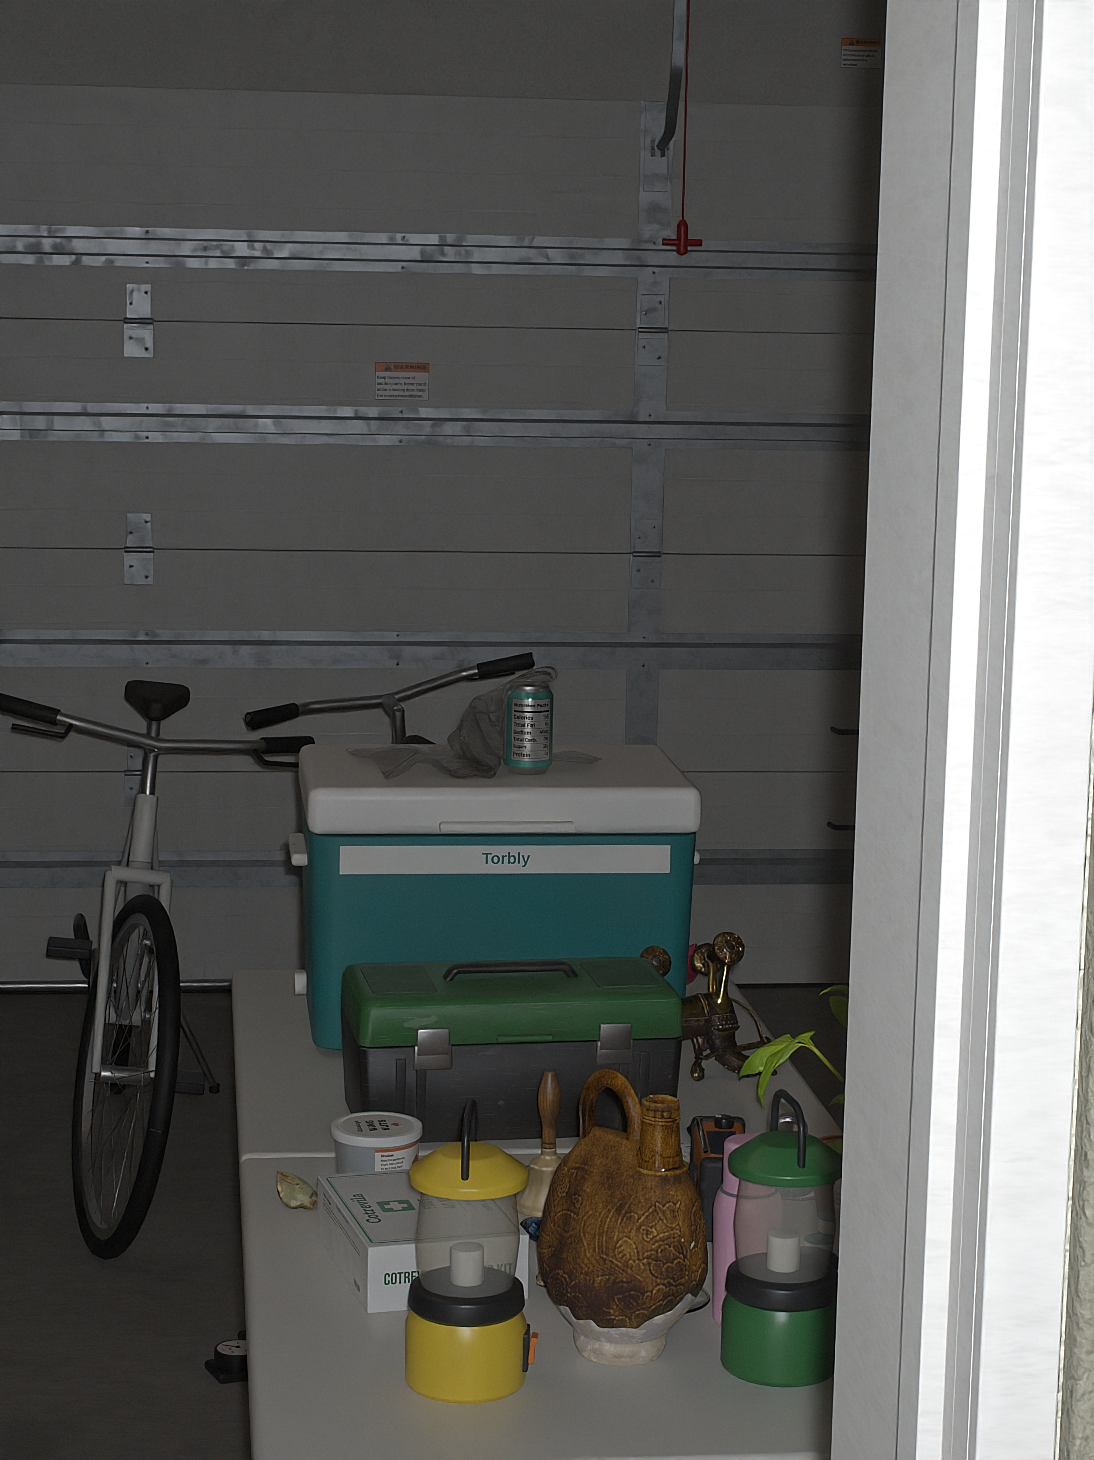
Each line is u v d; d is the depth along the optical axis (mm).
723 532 7106
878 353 1306
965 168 1116
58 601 6942
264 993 4223
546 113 6896
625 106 6916
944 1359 1183
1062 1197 1126
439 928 3868
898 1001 1266
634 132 6928
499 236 6924
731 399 7055
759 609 7147
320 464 6963
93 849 7048
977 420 1123
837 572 7156
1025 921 1106
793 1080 3835
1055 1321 1134
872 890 1316
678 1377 2810
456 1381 2727
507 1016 3518
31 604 6936
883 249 1297
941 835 1150
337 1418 2694
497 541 7044
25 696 6968
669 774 3973
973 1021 1144
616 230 6958
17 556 6914
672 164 6948
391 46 6878
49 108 6760
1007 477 1097
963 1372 1158
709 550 7109
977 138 1105
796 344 7052
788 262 6962
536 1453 2625
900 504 1265
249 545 6975
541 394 6999
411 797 3829
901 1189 1260
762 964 7294
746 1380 2802
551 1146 3285
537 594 7076
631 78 6956
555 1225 2839
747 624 7150
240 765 7058
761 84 6995
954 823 1148
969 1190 1149
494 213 6918
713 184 6969
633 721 7153
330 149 6850
